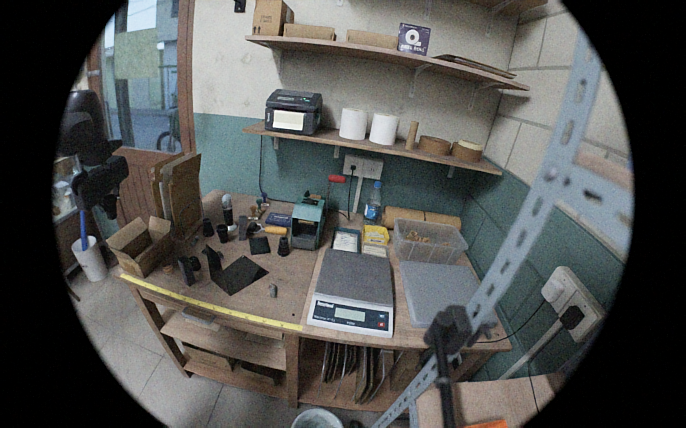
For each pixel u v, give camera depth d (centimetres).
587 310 35.4
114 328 103.9
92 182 43.2
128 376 83.9
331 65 91.4
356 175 106.7
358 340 57.3
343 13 82.0
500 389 35.9
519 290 64.3
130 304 122.4
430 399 35.0
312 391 94.4
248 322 57.6
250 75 95.1
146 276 61.4
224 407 87.8
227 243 83.7
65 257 112.3
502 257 23.7
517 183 75.0
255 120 103.7
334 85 94.8
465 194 110.8
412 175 109.1
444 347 25.2
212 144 110.3
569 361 35.8
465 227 108.5
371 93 95.1
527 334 55.4
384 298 65.2
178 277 64.9
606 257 36.8
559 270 46.5
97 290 121.4
